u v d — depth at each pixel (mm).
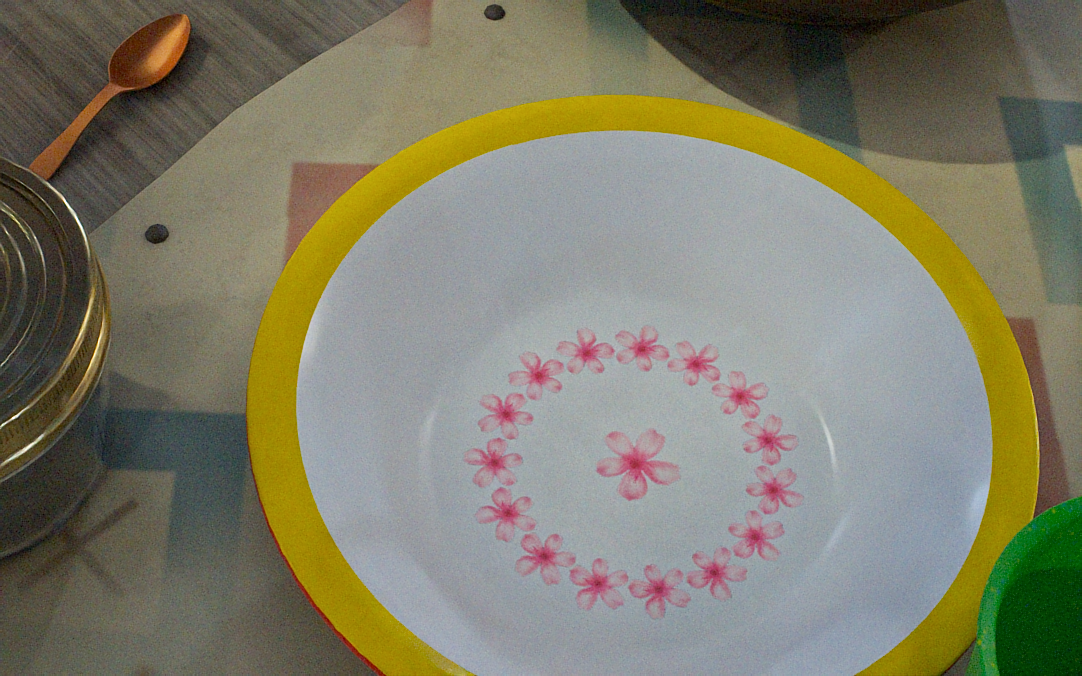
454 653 403
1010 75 593
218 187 534
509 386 492
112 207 527
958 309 472
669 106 504
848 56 591
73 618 444
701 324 510
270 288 513
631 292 513
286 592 454
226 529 464
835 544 466
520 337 502
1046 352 523
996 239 548
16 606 444
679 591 458
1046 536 367
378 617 402
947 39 601
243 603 451
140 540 460
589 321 508
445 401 486
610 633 449
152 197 529
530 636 438
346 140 549
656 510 472
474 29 583
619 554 463
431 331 486
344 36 578
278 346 444
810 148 499
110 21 575
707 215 506
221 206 529
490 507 469
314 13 584
